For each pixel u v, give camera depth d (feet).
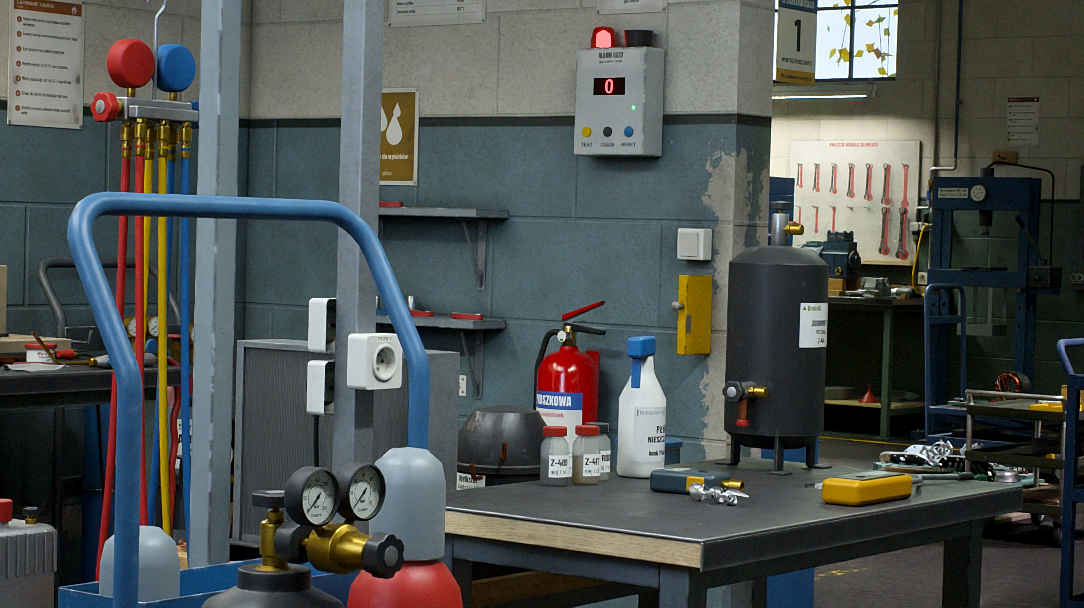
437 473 8.526
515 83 17.604
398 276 18.386
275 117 19.245
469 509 9.572
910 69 46.357
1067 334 44.254
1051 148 44.426
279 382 10.970
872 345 46.976
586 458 10.582
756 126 16.551
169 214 8.369
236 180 9.827
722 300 16.418
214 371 9.771
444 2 18.039
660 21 16.737
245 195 19.434
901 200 46.453
